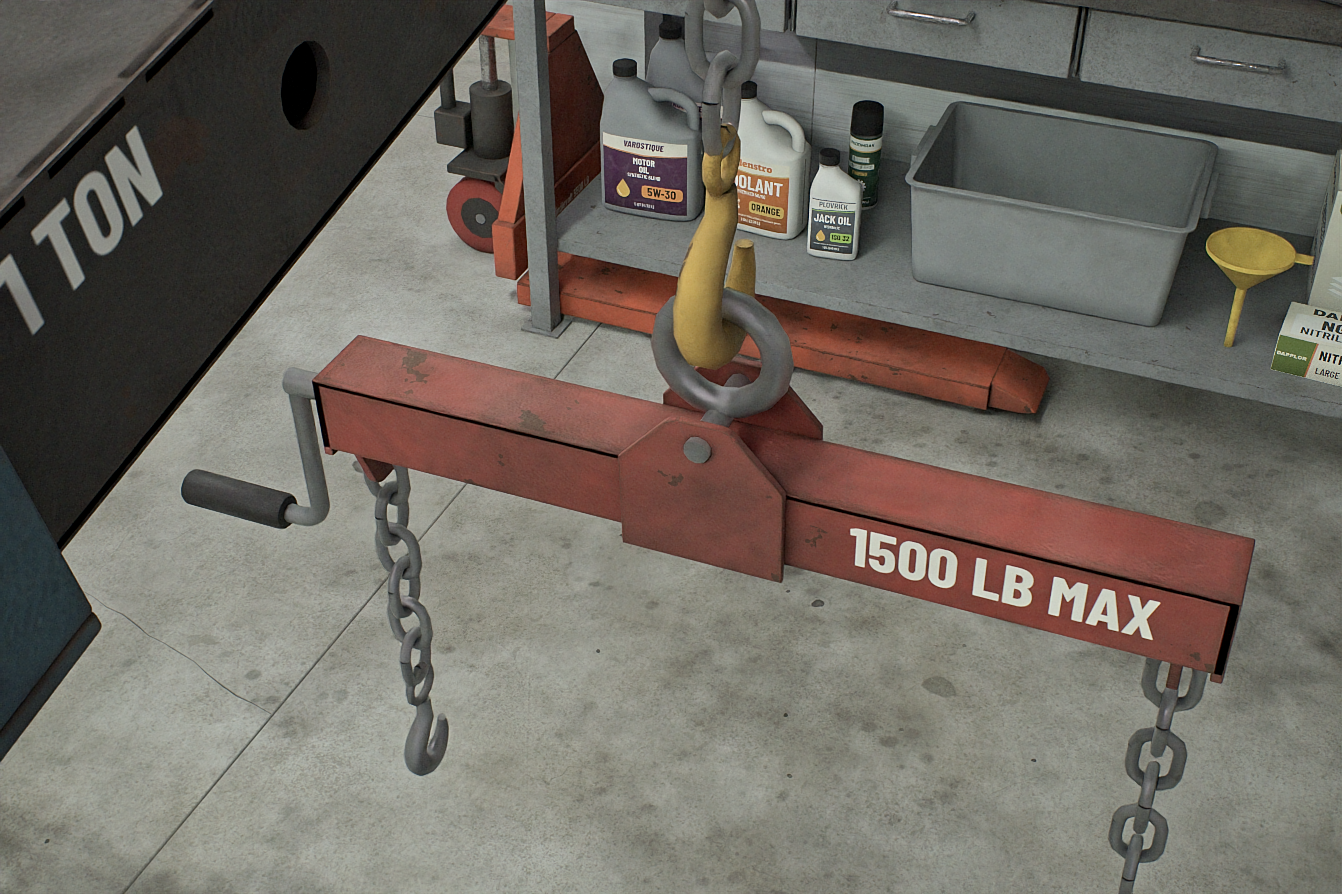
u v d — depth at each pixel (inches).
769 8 108.88
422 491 116.07
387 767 95.37
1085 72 102.87
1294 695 99.85
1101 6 98.79
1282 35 95.62
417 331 132.80
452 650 103.16
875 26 106.66
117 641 103.88
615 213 132.28
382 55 16.17
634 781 94.47
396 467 37.75
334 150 15.76
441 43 17.20
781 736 97.25
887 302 121.31
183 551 110.90
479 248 142.55
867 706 99.19
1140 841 35.61
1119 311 118.43
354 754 96.18
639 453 32.95
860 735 97.30
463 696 99.94
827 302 122.44
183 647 103.43
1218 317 119.55
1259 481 116.77
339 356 36.66
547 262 128.52
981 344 125.75
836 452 33.46
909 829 91.61
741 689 100.36
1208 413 123.43
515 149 130.66
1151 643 30.93
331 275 139.88
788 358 31.62
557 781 94.48
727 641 103.76
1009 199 115.94
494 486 35.57
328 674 101.48
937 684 100.67
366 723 98.17
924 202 118.84
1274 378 113.25
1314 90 97.98
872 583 32.85
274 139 14.80
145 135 13.13
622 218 131.61
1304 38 95.22
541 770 95.16
